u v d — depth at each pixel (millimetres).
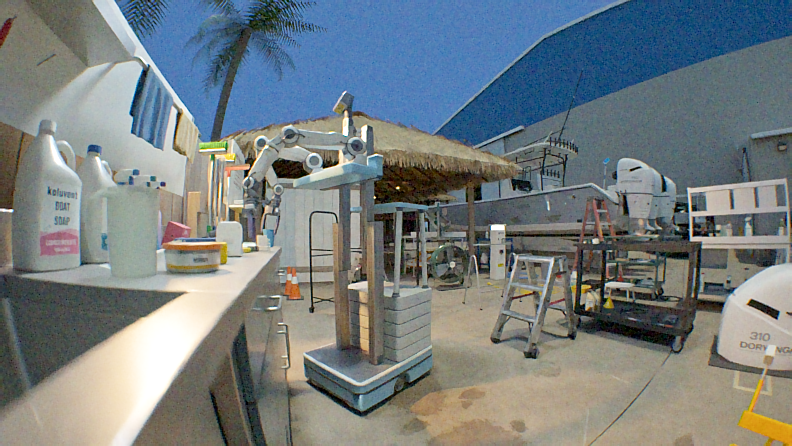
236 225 809
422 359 1621
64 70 295
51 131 251
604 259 2371
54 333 191
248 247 1053
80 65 353
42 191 229
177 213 1604
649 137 11238
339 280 1655
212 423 245
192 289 293
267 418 430
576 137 17064
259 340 495
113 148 631
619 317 1708
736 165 5636
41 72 214
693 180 8609
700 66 6368
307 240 5352
